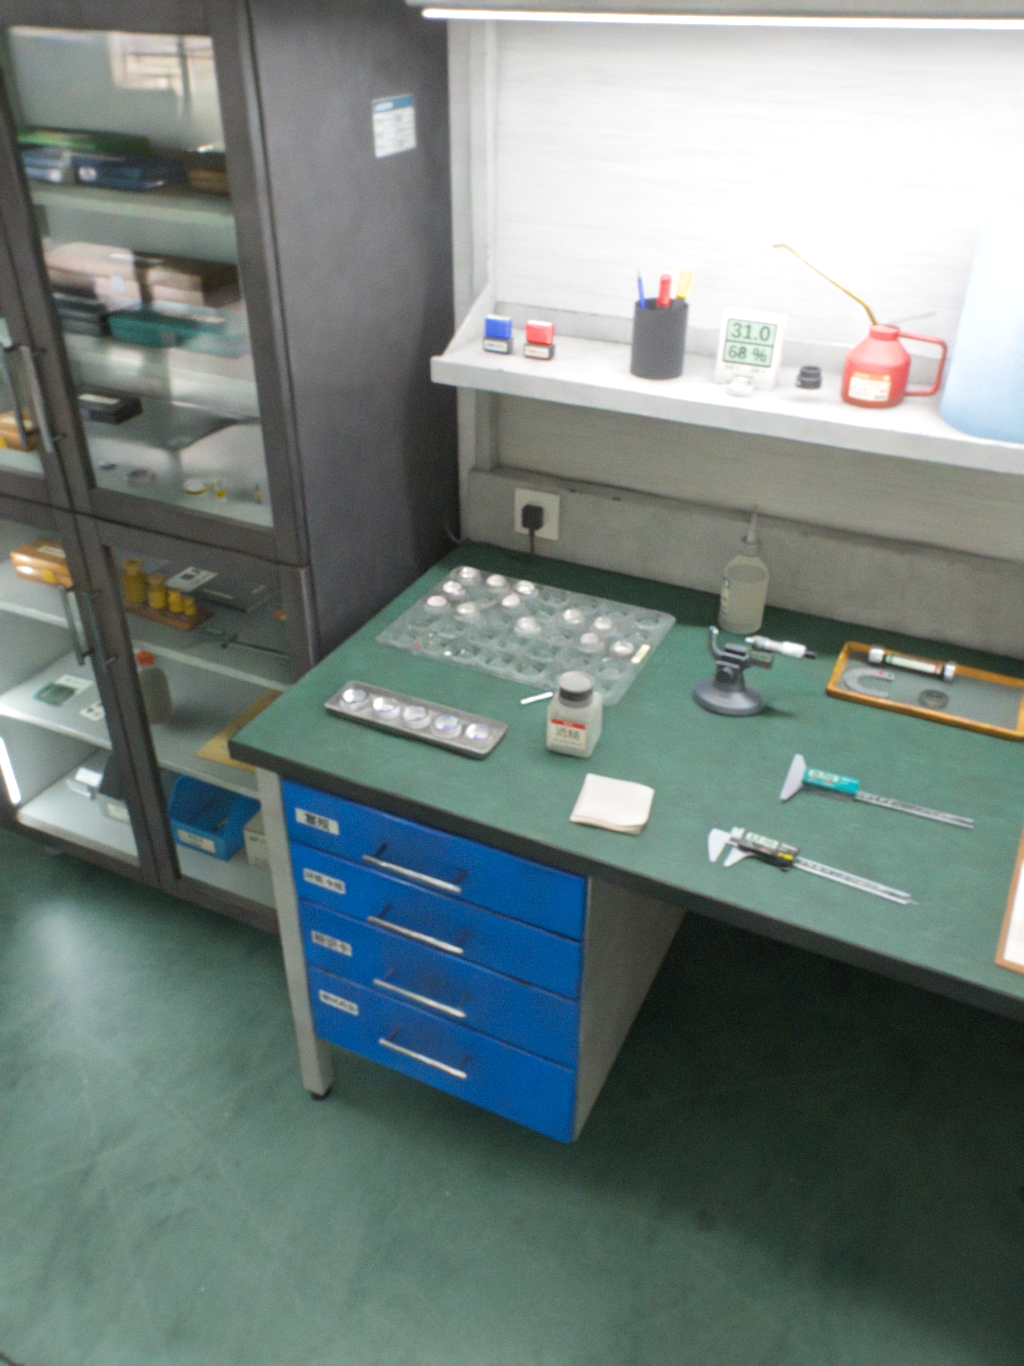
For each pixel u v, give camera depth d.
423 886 1.537
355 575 1.784
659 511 1.842
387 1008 1.718
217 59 1.293
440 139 1.700
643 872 1.303
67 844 2.342
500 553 2.003
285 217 1.413
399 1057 1.772
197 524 1.691
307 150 1.421
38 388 1.645
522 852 1.370
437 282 1.795
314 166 1.441
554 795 1.422
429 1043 1.715
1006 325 1.333
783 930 1.245
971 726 1.539
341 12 1.418
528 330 1.670
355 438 1.685
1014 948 1.201
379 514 1.806
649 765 1.476
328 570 1.707
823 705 1.596
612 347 1.743
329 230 1.502
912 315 1.468
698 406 1.525
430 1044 1.715
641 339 1.586
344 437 1.657
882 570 1.723
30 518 1.858
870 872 1.305
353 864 1.576
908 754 1.499
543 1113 1.673
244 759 1.523
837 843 1.347
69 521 1.818
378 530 1.816
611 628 1.747
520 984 1.543
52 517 1.832
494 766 1.473
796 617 1.810
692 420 1.539
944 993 1.188
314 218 1.467
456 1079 1.731
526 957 1.507
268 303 1.430
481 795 1.422
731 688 1.576
